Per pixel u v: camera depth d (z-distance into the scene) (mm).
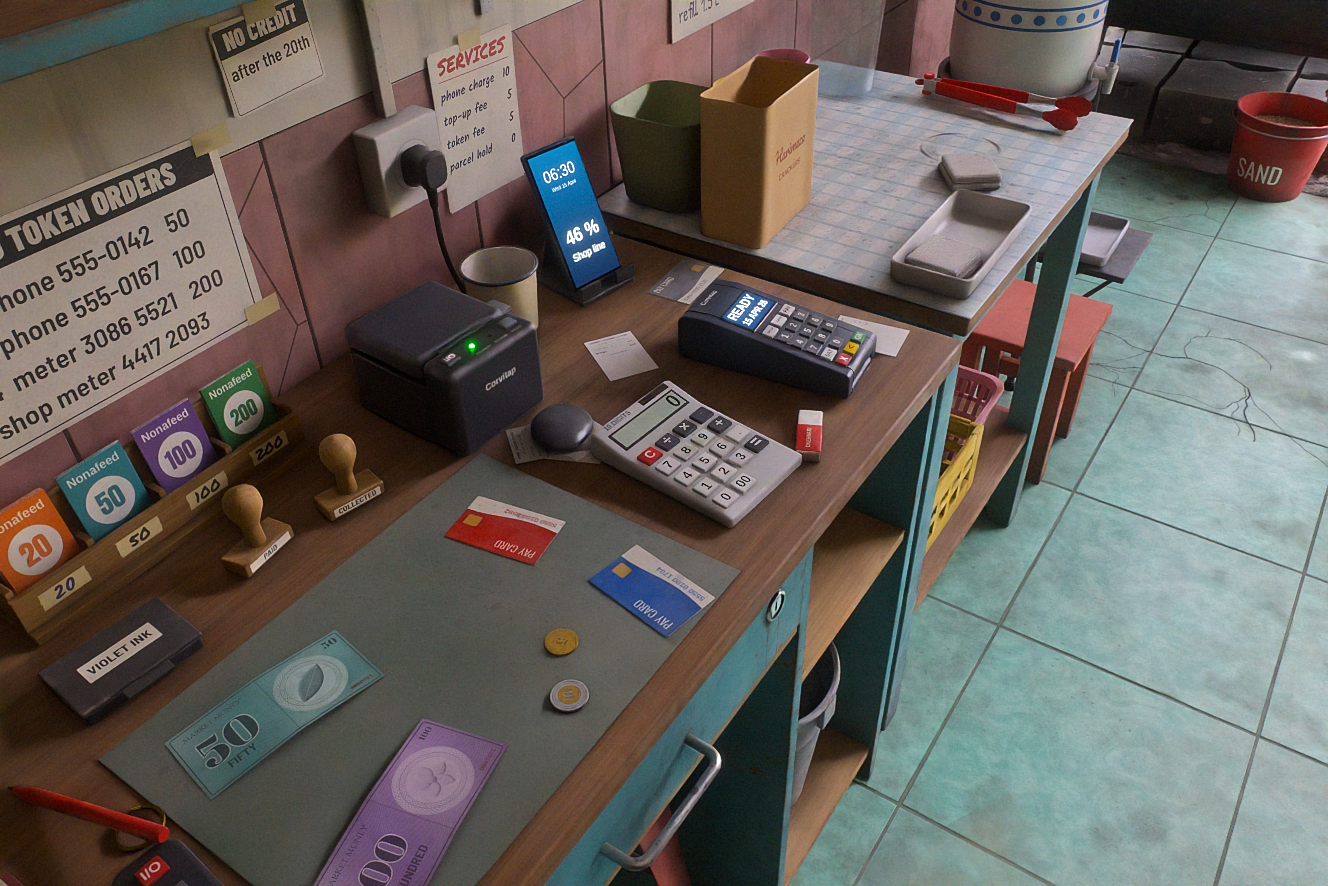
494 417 953
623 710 732
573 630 788
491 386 933
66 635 799
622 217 1322
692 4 1404
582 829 680
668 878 1178
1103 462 2088
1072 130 1485
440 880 636
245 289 963
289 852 653
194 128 871
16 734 730
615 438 928
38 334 816
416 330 947
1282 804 1496
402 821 662
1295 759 1553
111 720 737
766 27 1598
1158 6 3079
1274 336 2417
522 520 882
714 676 833
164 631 779
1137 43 3498
